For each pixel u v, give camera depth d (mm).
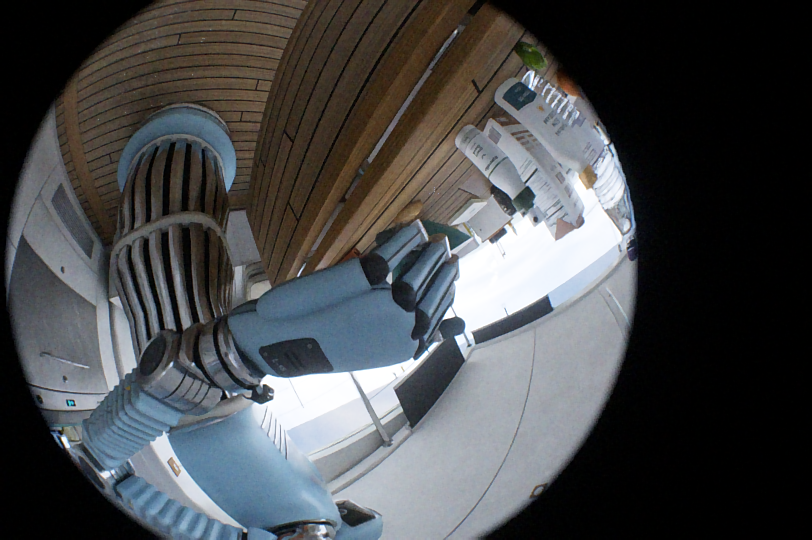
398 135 164
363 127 164
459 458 592
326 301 98
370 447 1187
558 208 104
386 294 92
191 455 143
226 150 512
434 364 1670
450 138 171
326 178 237
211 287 307
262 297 117
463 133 156
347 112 174
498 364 1296
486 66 64
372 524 130
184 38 167
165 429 99
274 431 259
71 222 288
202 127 398
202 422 181
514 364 1072
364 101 150
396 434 1261
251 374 114
